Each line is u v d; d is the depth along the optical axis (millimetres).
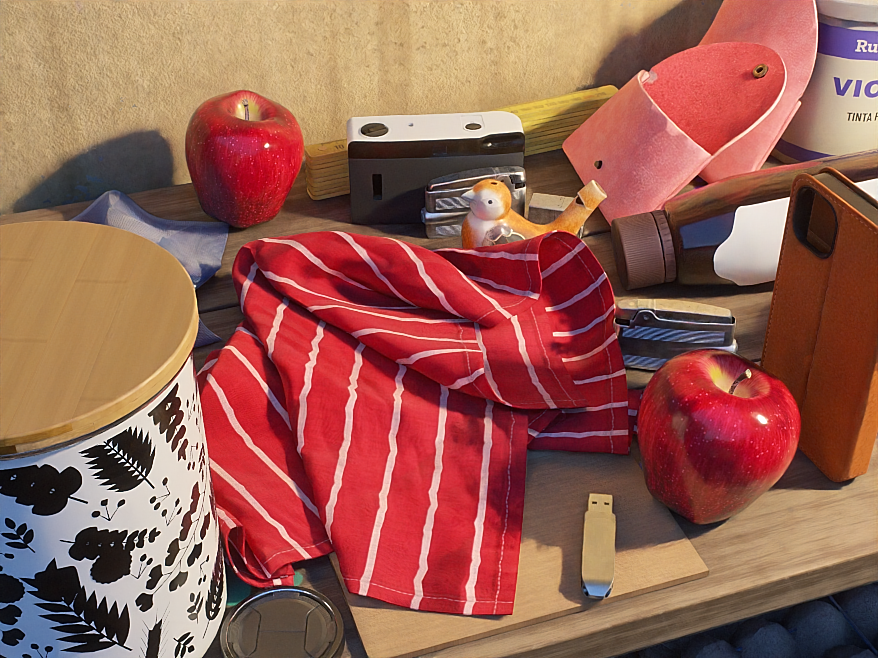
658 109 858
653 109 861
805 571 651
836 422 681
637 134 869
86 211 897
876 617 1096
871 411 663
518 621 621
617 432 703
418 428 710
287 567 640
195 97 929
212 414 708
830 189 641
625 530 666
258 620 618
